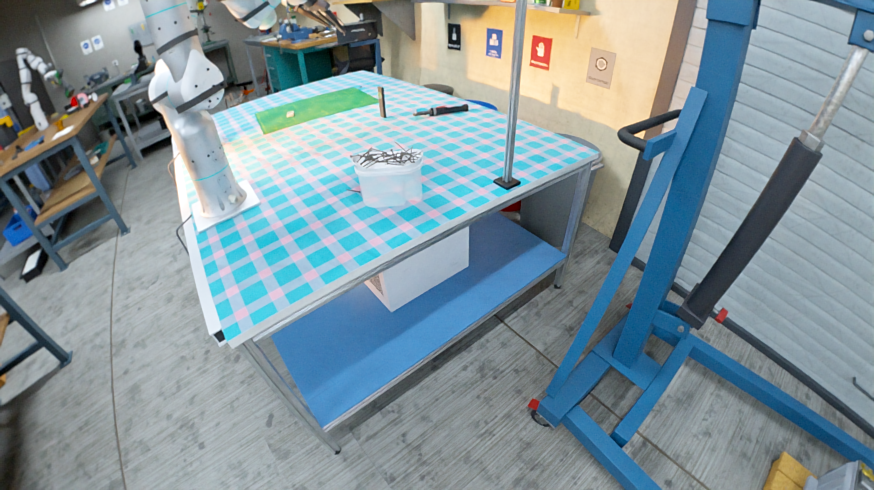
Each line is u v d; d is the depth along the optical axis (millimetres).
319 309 1295
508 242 1625
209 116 746
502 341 1513
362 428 1202
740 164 1231
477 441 1197
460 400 1309
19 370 1076
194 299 1577
